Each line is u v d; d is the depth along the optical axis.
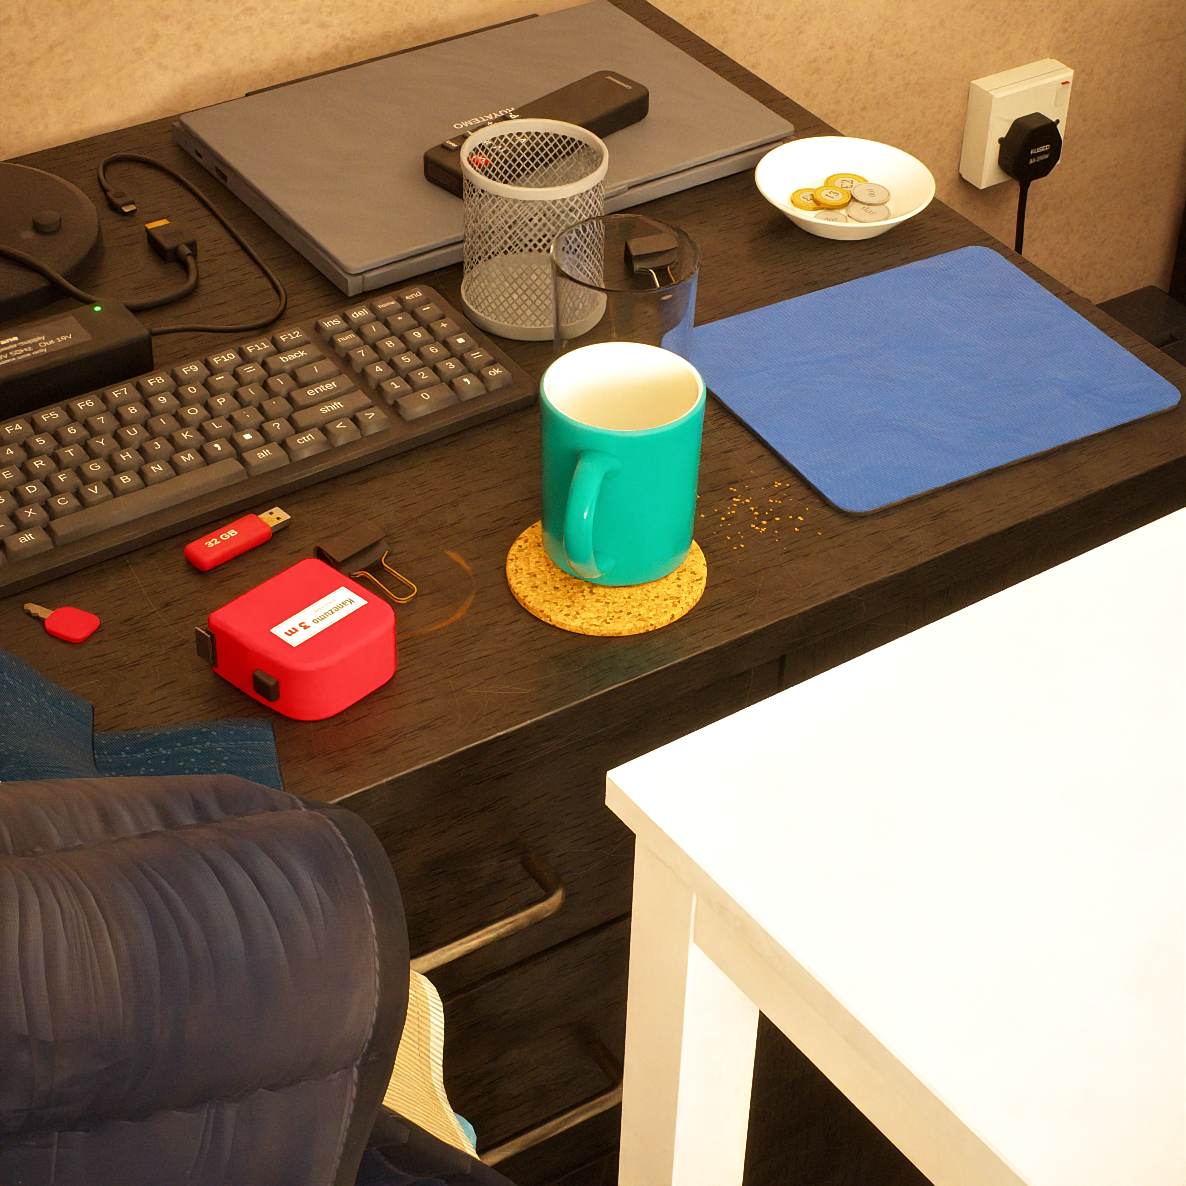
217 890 0.502
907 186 1.574
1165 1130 0.967
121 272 1.500
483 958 1.296
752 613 1.267
